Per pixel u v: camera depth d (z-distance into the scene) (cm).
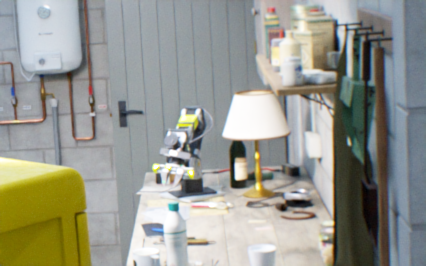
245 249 401.5
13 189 317.5
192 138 493.4
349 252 325.2
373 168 324.9
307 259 383.1
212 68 653.4
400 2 194.2
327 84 352.8
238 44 646.4
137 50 653.7
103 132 679.4
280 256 389.2
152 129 660.0
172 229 358.1
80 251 334.6
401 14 193.9
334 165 328.7
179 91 654.6
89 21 669.7
